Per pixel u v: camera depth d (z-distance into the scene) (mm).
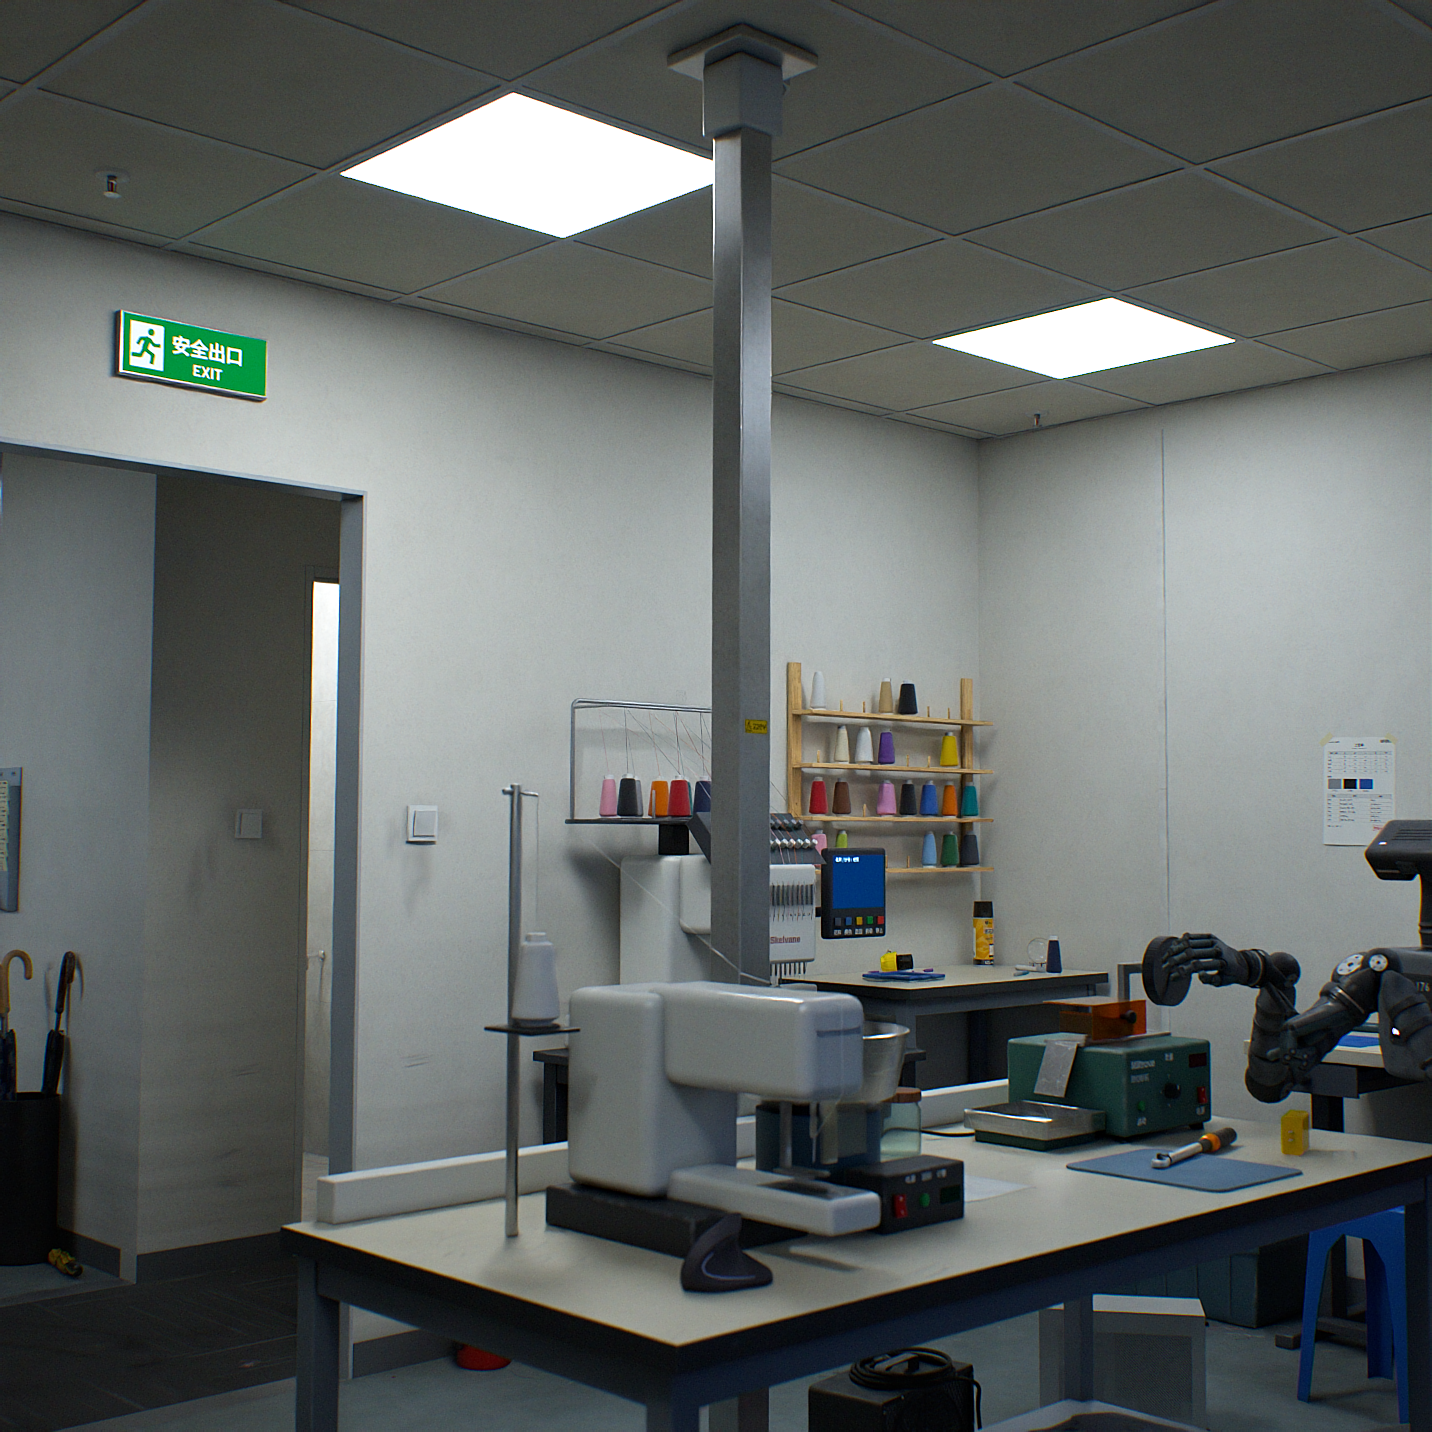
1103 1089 3039
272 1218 5573
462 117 3371
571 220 3937
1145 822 5613
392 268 4291
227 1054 5497
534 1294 2019
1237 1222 2524
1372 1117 5045
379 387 4548
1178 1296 4985
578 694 4934
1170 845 5546
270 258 4222
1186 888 5499
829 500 5644
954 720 5841
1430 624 4996
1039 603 5940
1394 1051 3221
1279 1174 2723
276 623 5677
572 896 4887
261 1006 5581
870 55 3106
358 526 4510
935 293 4476
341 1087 4440
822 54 3103
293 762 5695
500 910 4725
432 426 4651
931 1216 2380
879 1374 3293
